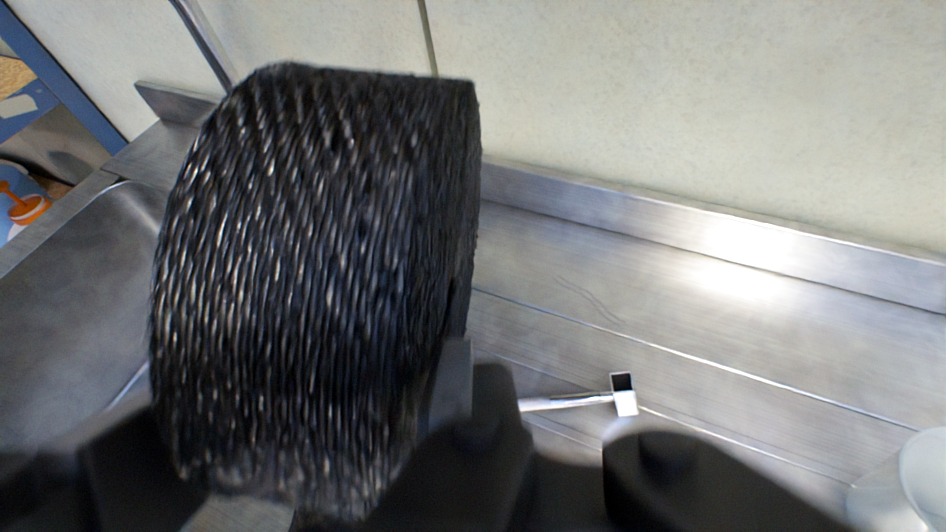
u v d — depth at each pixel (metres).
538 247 0.498
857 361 0.391
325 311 0.064
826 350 0.400
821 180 0.380
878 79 0.310
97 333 0.677
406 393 0.066
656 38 0.348
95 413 0.704
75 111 0.795
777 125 0.360
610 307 0.446
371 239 0.064
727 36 0.327
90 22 0.636
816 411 0.372
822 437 0.361
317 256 0.064
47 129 1.019
